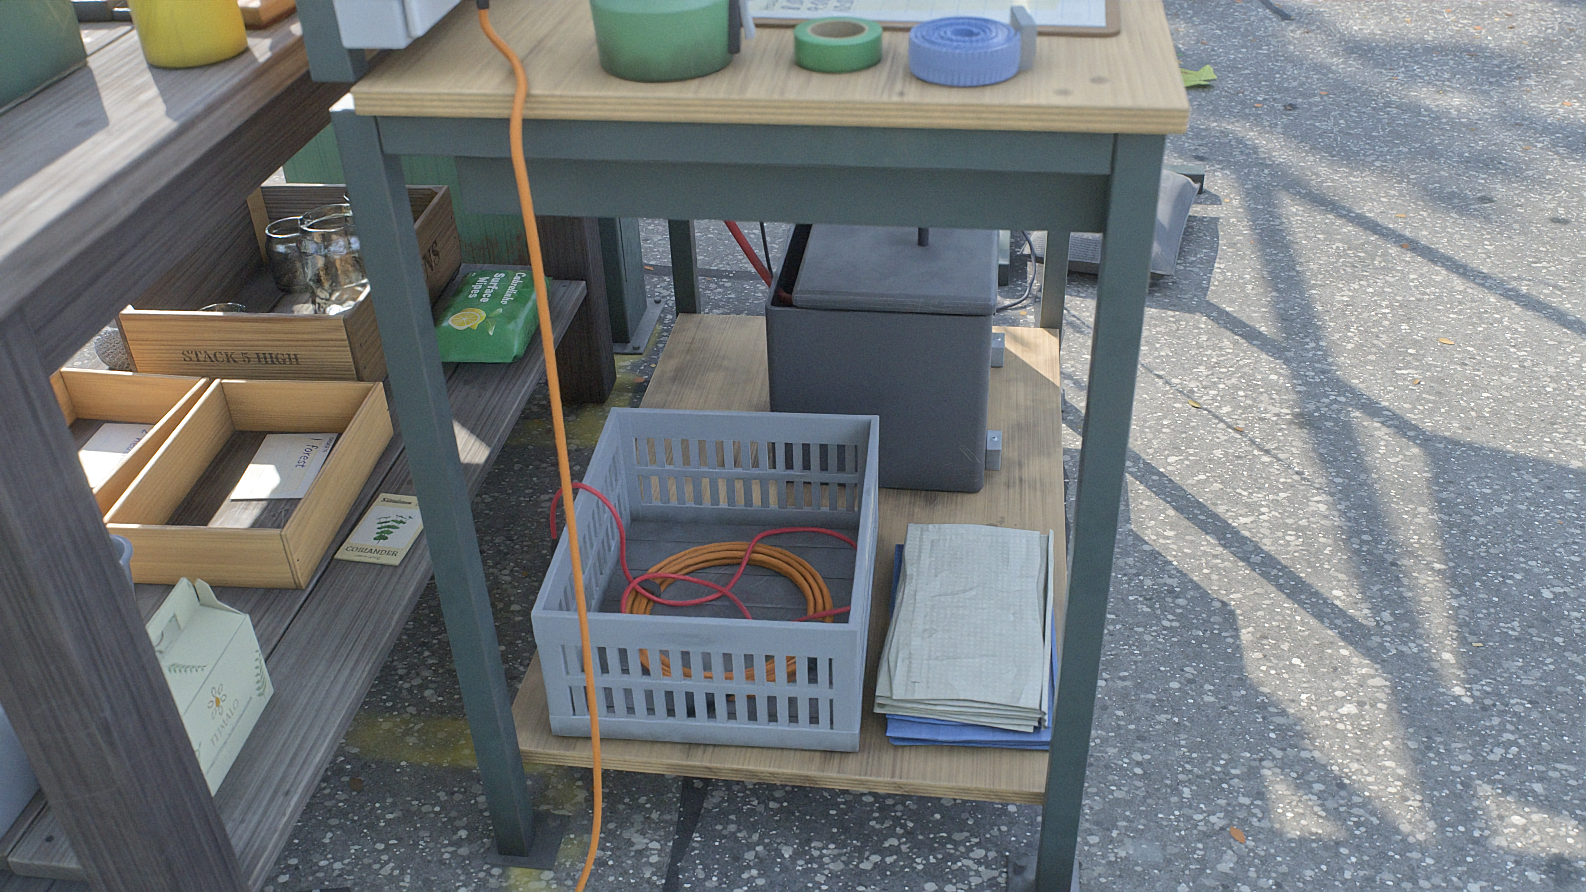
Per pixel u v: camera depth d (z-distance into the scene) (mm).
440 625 1587
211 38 916
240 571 1323
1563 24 3226
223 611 1163
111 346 1653
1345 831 1309
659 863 1302
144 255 907
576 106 863
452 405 1600
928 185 909
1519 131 2699
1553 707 1432
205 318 1546
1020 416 1697
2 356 745
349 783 1391
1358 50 3105
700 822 1341
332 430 1546
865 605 1305
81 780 884
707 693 1280
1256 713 1439
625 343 2097
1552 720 1417
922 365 1480
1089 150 847
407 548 1376
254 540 1300
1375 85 2922
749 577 1449
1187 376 1985
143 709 892
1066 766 1143
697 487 1500
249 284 1843
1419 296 2162
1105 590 1035
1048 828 1188
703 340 1870
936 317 1445
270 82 940
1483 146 2642
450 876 1295
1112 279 891
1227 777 1368
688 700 1275
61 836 1089
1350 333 2073
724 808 1354
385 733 1449
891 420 1525
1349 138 2689
